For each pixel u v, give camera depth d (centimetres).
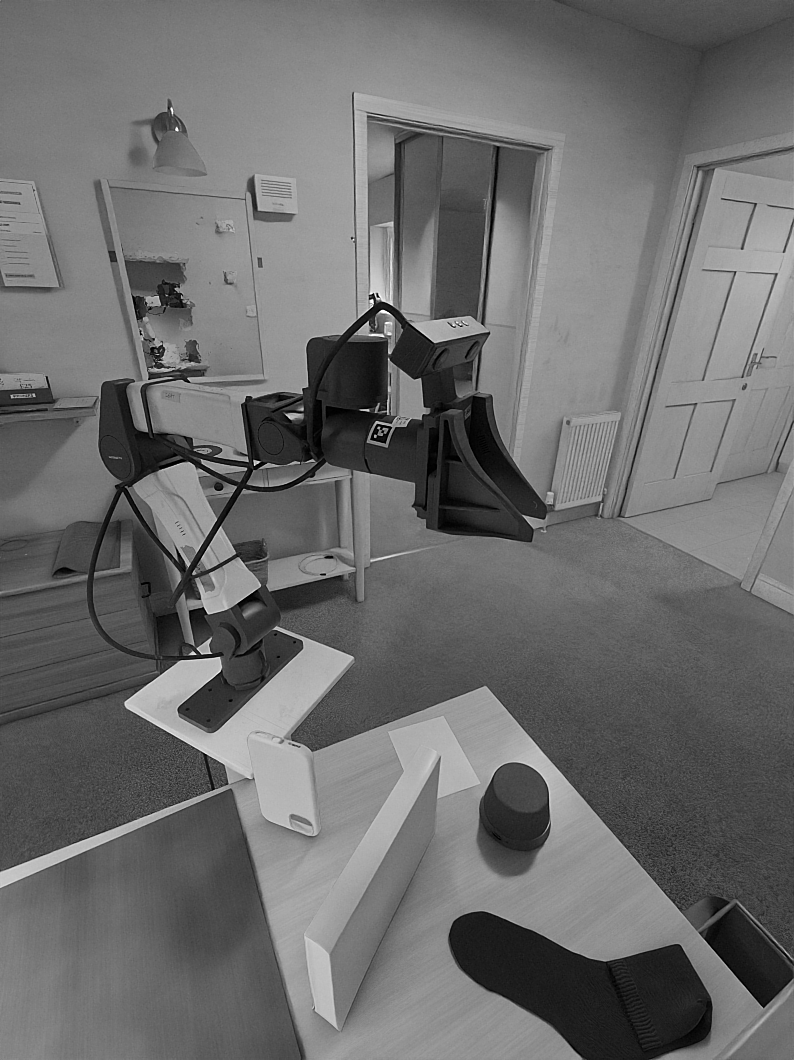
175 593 48.7
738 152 226.8
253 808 56.7
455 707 70.9
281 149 175.8
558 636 221.7
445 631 223.0
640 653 212.7
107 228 163.5
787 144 210.0
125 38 147.1
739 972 97.6
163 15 148.7
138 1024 39.8
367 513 256.9
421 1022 40.6
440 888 49.6
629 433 309.4
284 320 200.3
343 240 197.6
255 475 191.3
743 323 306.0
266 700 68.9
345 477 209.8
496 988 42.5
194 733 63.6
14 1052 38.2
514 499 43.8
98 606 169.6
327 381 42.4
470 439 43.9
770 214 277.1
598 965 44.1
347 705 182.6
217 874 50.0
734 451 394.5
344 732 171.6
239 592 63.8
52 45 141.2
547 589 256.0
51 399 169.0
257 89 165.9
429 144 348.3
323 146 181.2
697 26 211.6
